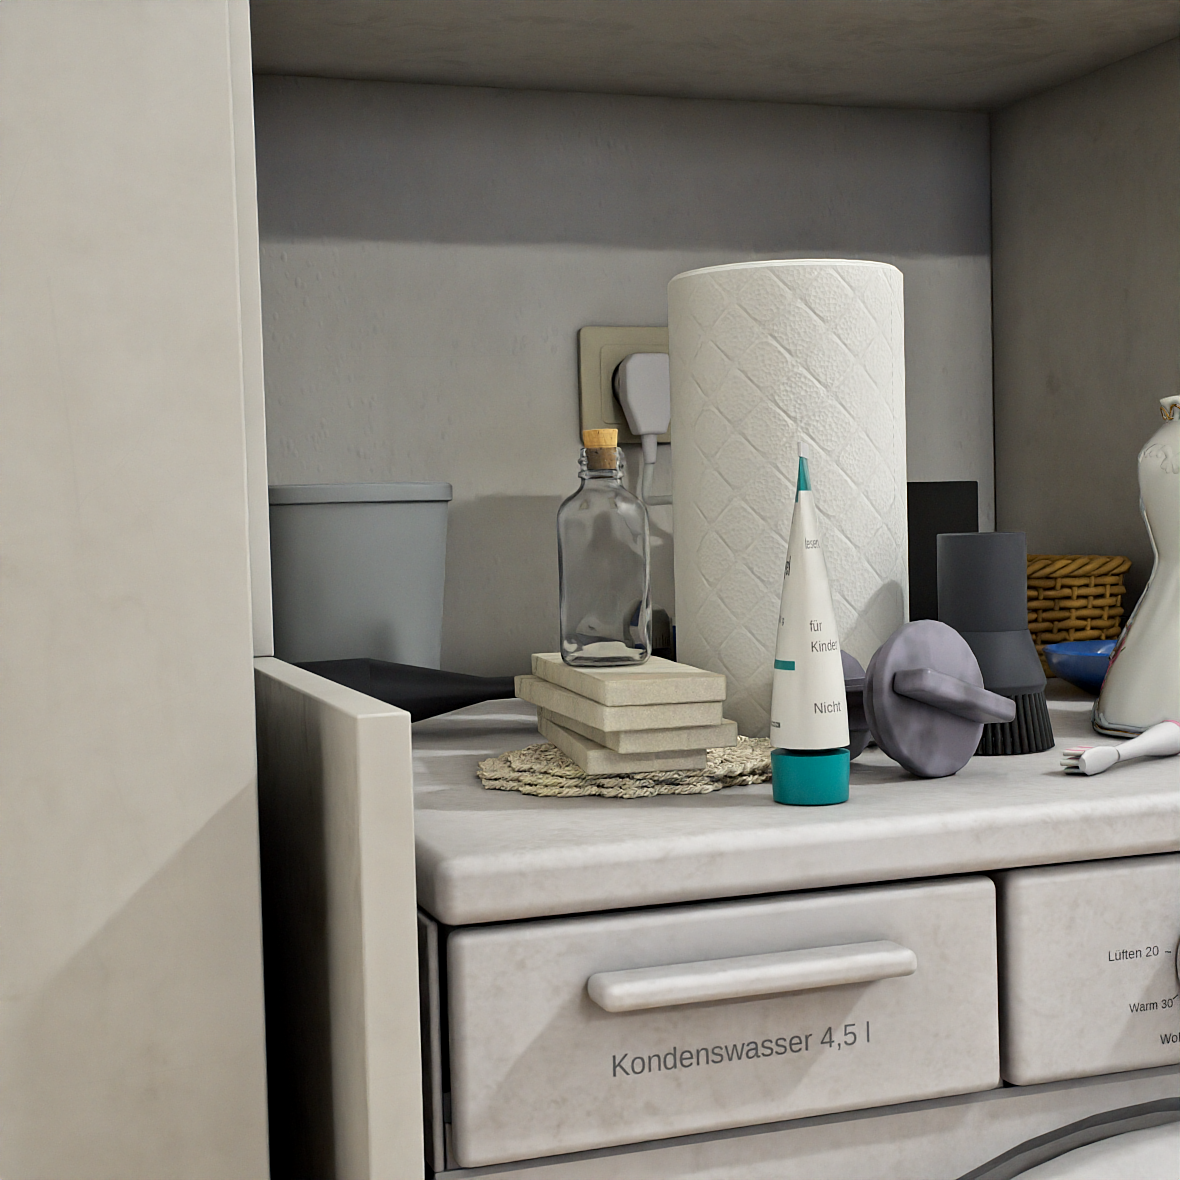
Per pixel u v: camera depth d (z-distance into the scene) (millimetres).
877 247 1335
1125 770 766
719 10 1058
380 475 1217
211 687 596
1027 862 684
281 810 706
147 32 582
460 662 1240
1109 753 760
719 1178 657
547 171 1249
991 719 762
